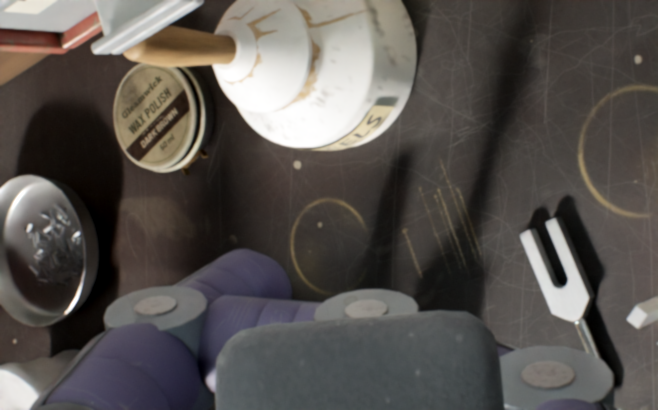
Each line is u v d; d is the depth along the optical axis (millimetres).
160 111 808
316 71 683
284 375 70
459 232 724
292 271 788
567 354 193
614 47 671
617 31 669
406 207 742
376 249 754
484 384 71
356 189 760
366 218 757
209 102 811
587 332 677
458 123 722
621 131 670
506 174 707
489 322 716
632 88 666
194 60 627
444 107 726
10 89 918
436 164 730
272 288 236
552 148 692
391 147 746
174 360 206
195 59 627
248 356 71
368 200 756
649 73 661
